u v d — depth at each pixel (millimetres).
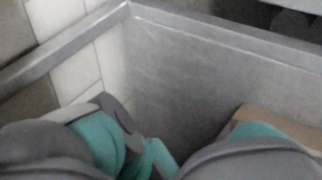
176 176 60
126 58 692
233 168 53
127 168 105
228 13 937
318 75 444
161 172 115
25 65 454
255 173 52
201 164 56
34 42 496
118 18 568
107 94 109
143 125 777
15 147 62
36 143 63
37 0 477
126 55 689
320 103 466
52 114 78
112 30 628
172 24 547
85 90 622
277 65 473
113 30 630
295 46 449
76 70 586
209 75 562
